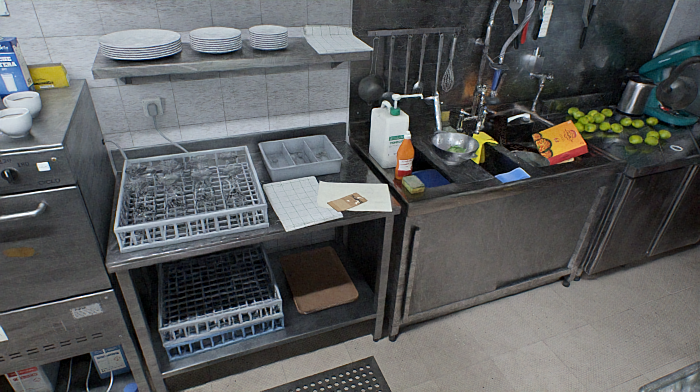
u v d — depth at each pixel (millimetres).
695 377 1064
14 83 1439
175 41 1571
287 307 2111
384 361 2130
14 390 1869
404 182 1895
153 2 1662
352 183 1898
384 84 2182
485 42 2221
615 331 2342
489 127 2490
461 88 2401
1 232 1274
